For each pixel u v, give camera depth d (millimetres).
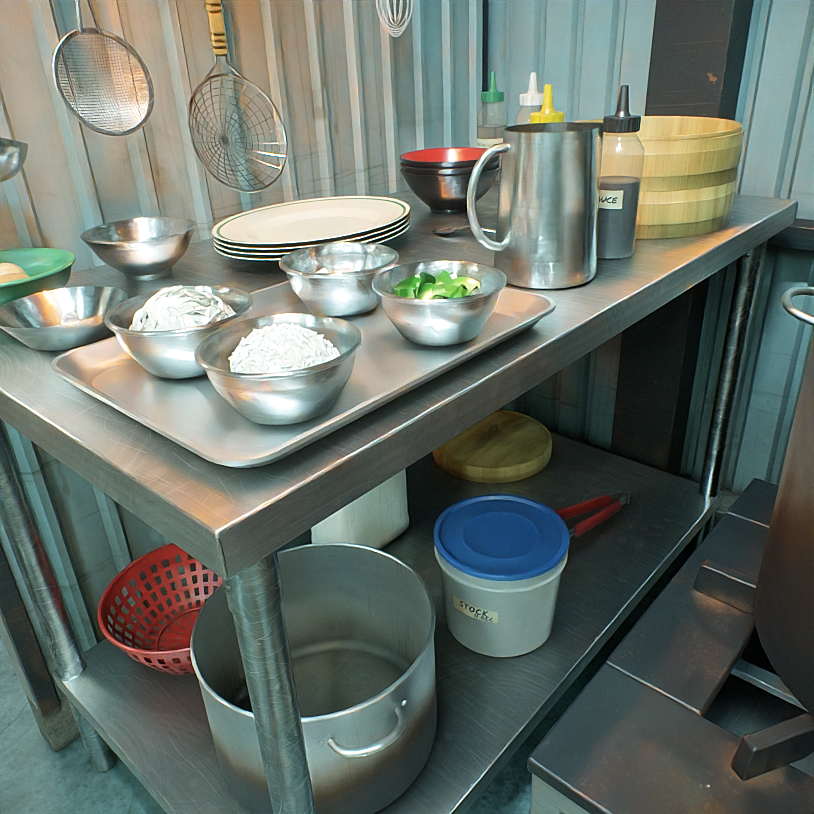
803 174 1288
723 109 1273
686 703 776
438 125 1504
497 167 1204
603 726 754
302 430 541
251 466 484
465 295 656
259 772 816
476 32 1496
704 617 887
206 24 1066
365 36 1295
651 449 1607
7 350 720
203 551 455
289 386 506
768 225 1097
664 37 1276
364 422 551
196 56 1067
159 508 480
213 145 1128
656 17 1273
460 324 645
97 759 1172
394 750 837
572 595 1194
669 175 959
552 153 755
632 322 813
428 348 675
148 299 674
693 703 775
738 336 1270
